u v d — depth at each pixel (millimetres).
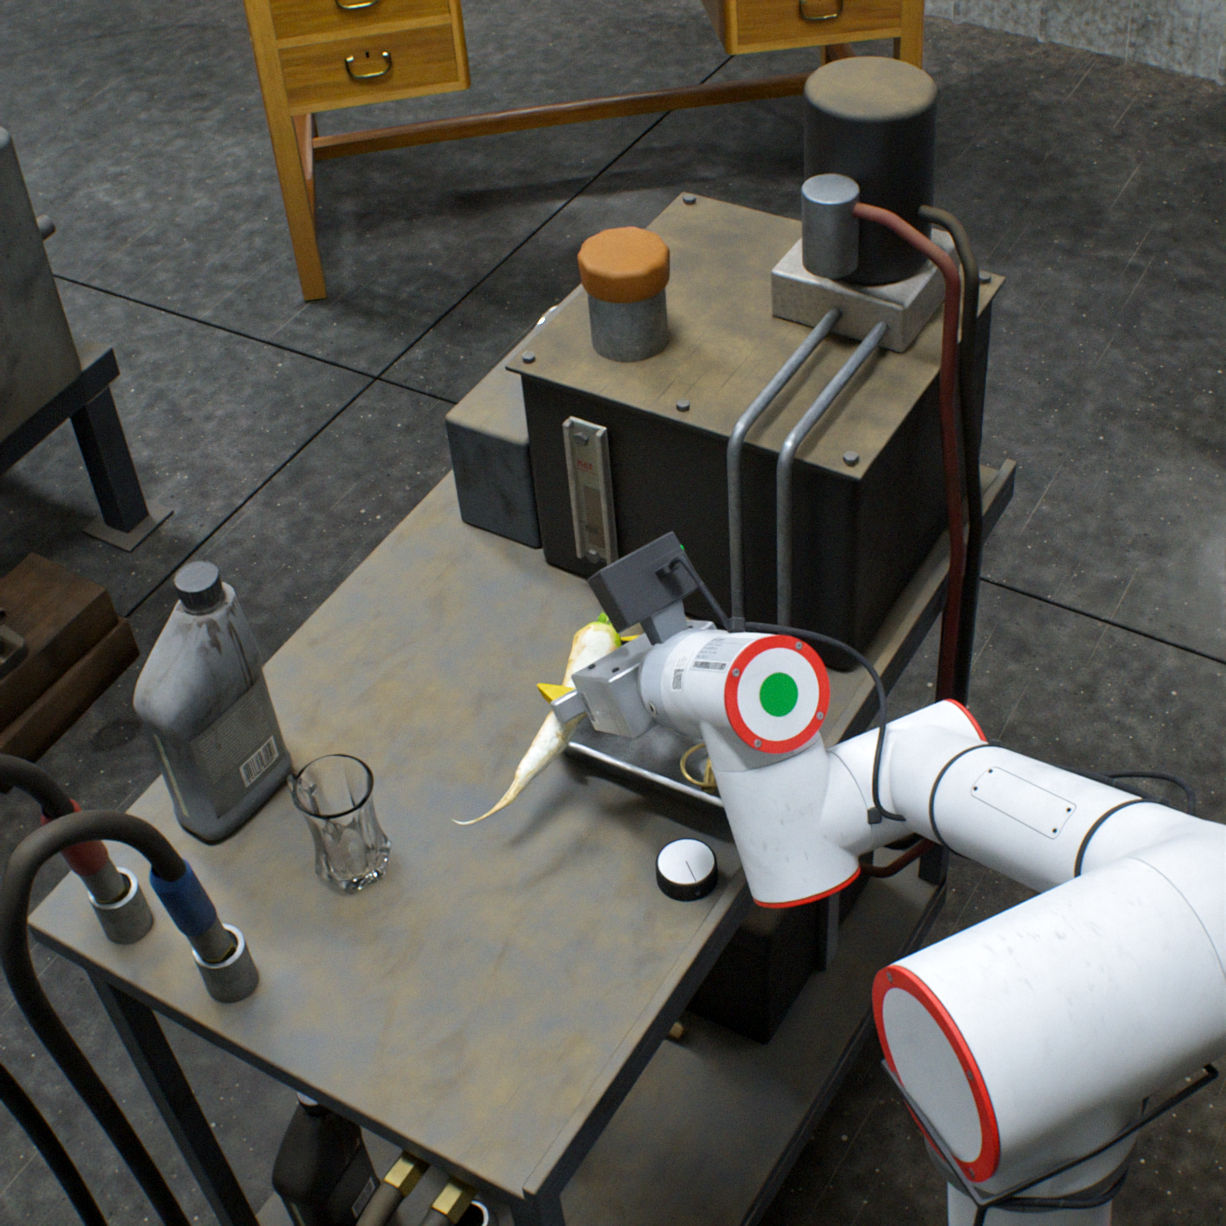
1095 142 3841
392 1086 1320
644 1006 1359
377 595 1706
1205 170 3739
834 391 1453
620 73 4181
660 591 1281
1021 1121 801
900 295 1508
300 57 3185
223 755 1449
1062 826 1021
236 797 1485
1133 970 821
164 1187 1484
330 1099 1322
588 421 1552
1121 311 3376
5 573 3033
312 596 2940
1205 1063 853
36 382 2719
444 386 3326
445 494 1806
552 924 1420
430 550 1747
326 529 3058
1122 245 3540
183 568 1390
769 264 1641
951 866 2466
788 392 1501
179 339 3503
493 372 1723
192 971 1405
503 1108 1301
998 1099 795
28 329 2665
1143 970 822
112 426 2941
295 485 3148
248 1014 1373
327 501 3111
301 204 3402
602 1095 1286
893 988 857
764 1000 1981
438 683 1618
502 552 1738
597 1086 1290
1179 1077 849
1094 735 2618
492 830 1493
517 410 1678
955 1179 879
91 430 2909
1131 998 817
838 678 1592
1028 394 3206
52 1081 2293
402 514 3072
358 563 2990
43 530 3109
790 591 1510
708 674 1201
